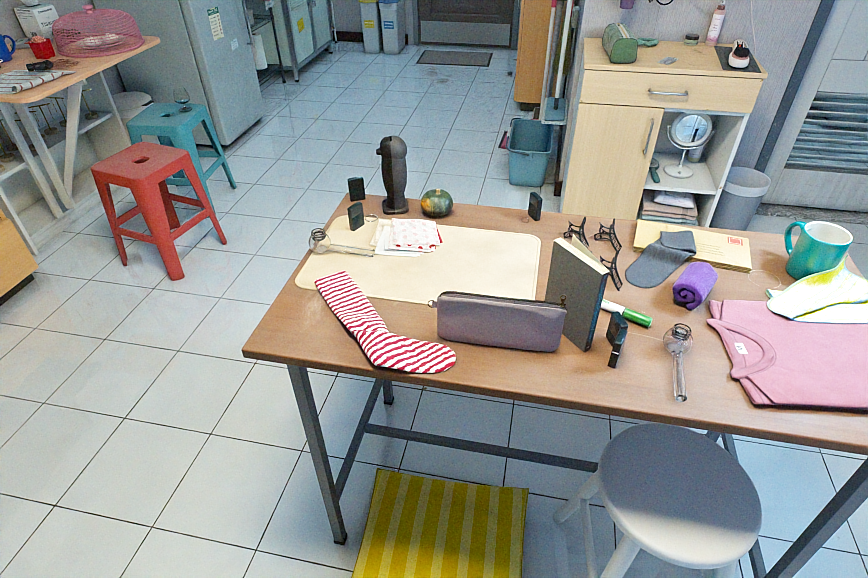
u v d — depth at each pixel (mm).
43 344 1975
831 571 1330
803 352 884
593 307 840
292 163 3077
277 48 3969
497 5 4537
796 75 2200
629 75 1989
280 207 2703
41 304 2149
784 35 2128
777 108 2297
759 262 1088
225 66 3047
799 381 831
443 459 1586
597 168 2238
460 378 862
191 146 2454
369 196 1311
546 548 1382
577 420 1687
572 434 1647
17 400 1775
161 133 2402
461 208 1263
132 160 2131
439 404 1741
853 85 2263
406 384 1807
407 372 873
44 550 1394
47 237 2485
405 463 1577
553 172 2954
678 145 2280
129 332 2018
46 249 2444
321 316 979
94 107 2751
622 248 1131
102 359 1913
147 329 2029
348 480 1537
